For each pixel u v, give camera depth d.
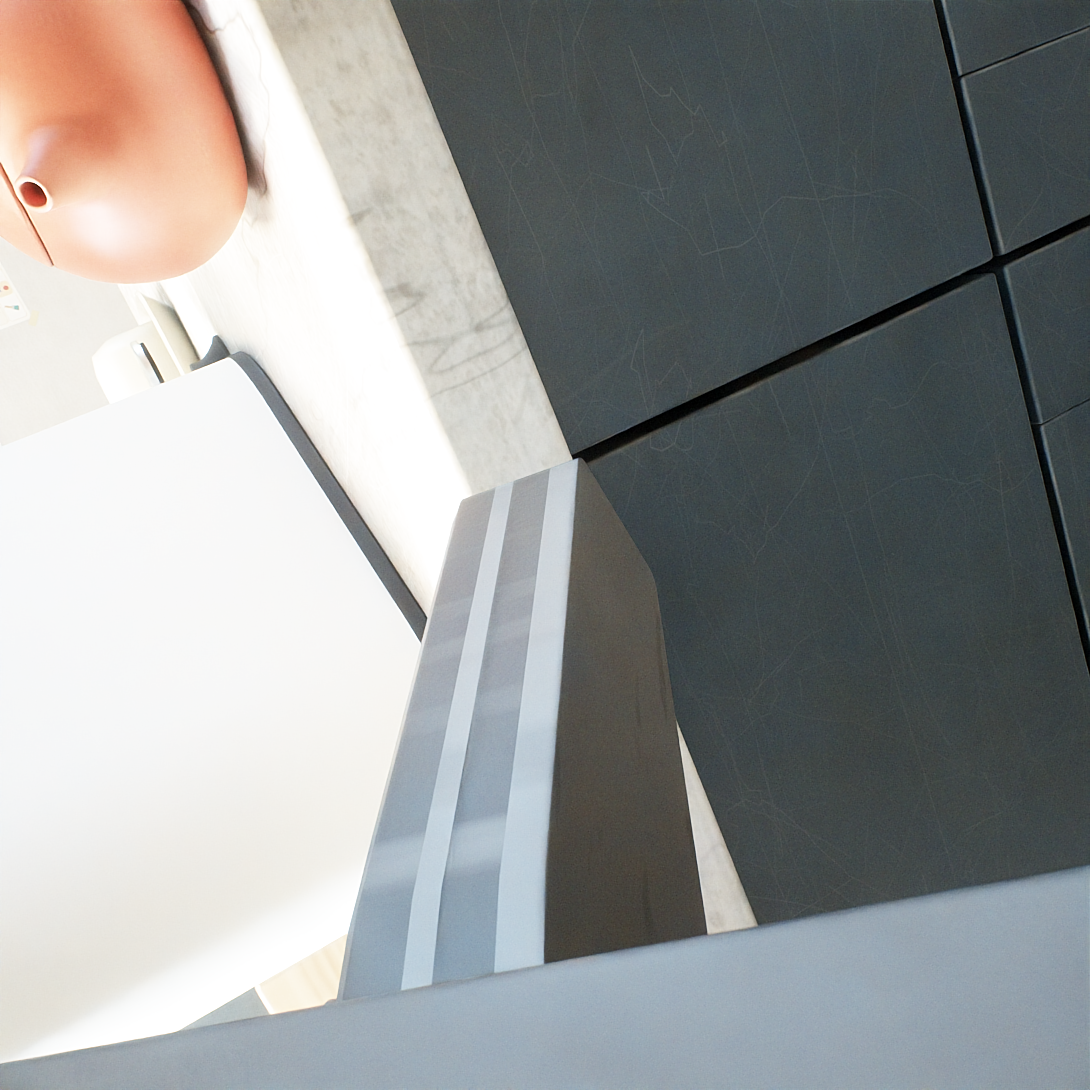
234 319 0.426
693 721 0.303
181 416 0.406
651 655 0.099
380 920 0.063
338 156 0.213
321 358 0.304
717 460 0.290
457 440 0.234
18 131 0.221
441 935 0.060
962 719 0.345
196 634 0.354
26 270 2.376
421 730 0.076
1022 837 0.366
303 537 0.375
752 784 0.316
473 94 0.246
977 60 0.300
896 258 0.302
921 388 0.314
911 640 0.330
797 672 0.315
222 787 0.330
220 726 0.336
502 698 0.074
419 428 0.241
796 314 0.292
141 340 0.638
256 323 0.380
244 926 0.338
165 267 0.260
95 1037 0.330
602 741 0.077
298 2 0.205
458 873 0.063
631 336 0.274
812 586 0.311
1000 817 0.360
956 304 0.313
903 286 0.304
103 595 0.361
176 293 0.582
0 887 0.312
